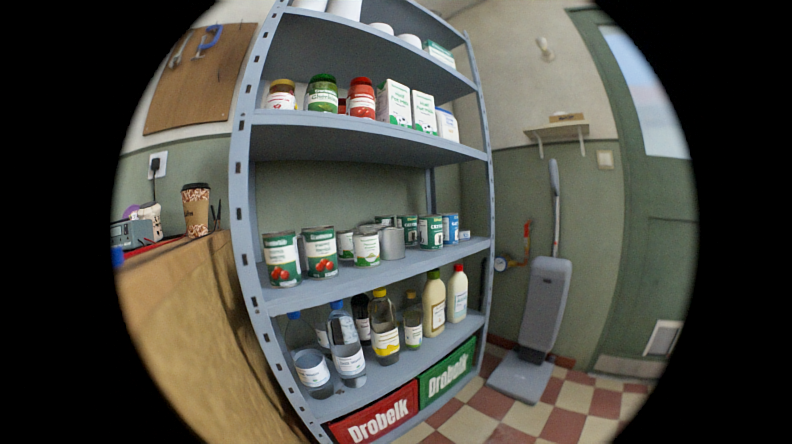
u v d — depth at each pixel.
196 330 0.127
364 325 0.658
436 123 0.650
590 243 0.657
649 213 0.401
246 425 0.121
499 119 0.928
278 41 0.313
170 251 0.125
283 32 0.285
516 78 0.780
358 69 0.554
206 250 0.233
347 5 0.318
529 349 0.784
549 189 0.795
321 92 0.354
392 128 0.436
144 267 0.059
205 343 0.138
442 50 0.639
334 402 0.398
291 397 0.295
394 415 0.549
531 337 0.747
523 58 0.703
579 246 0.702
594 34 0.321
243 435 0.095
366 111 0.434
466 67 0.992
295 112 0.294
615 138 0.476
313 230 0.388
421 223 0.635
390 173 0.869
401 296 0.956
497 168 1.000
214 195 0.434
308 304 0.339
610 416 0.255
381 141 0.529
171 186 0.317
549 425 0.415
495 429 0.503
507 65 0.790
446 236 0.683
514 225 0.970
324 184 0.686
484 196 1.090
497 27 0.729
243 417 0.129
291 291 0.337
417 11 0.489
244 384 0.208
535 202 0.863
